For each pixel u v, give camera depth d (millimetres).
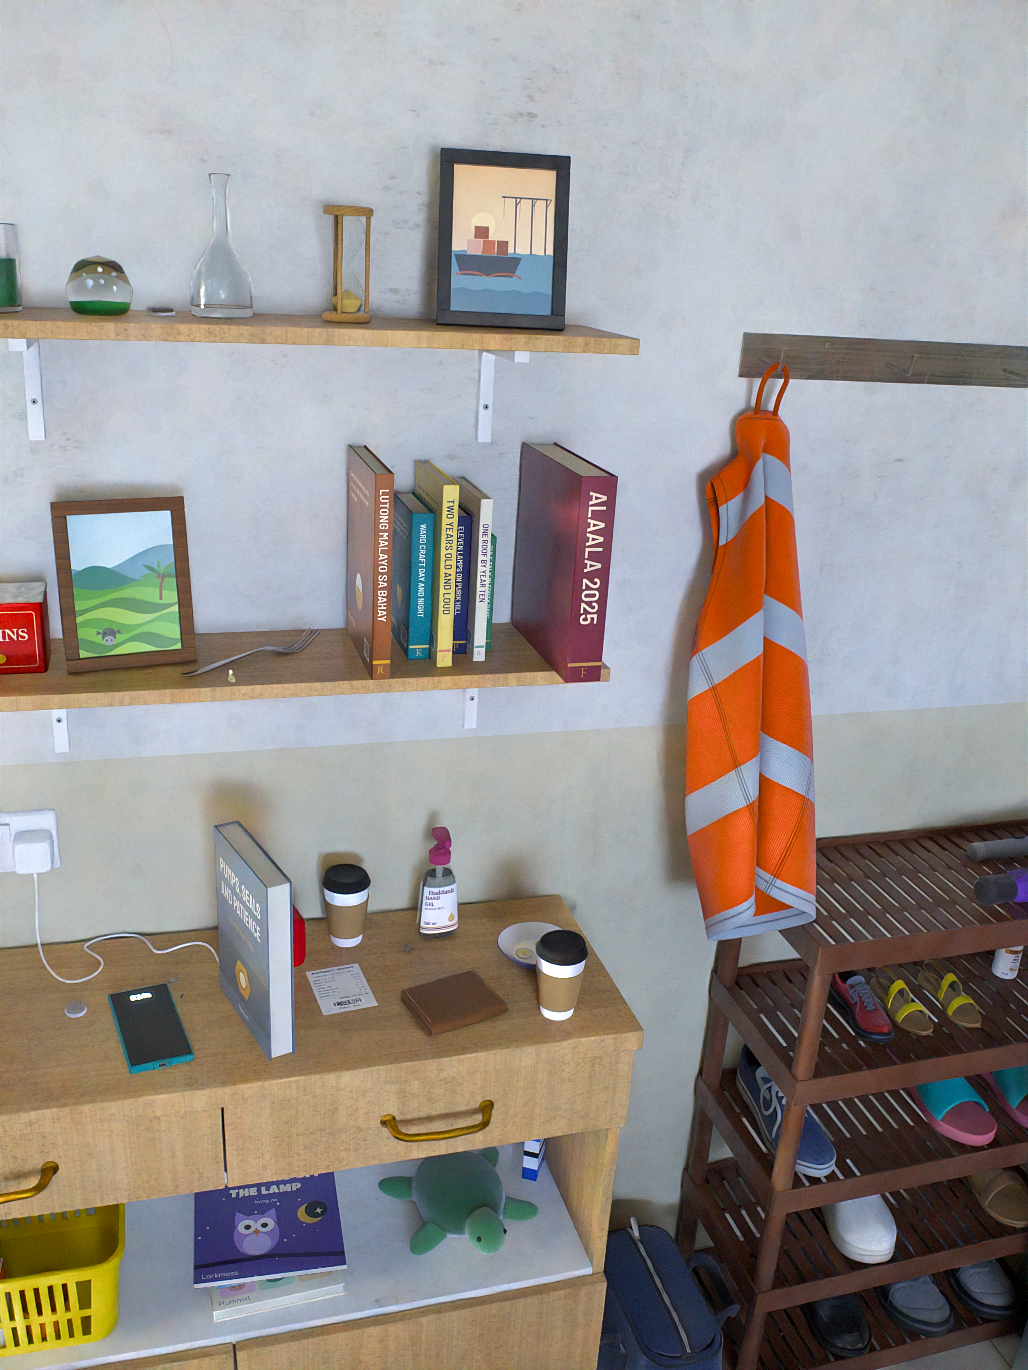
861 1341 1997
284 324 1271
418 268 1449
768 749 1604
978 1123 1938
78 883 1610
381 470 1354
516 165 1349
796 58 1485
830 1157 1828
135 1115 1353
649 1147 2087
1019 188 1633
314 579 1552
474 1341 1668
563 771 1761
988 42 1546
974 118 1579
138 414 1419
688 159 1493
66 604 1353
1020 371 1733
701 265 1547
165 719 1563
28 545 1436
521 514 1573
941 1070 1791
